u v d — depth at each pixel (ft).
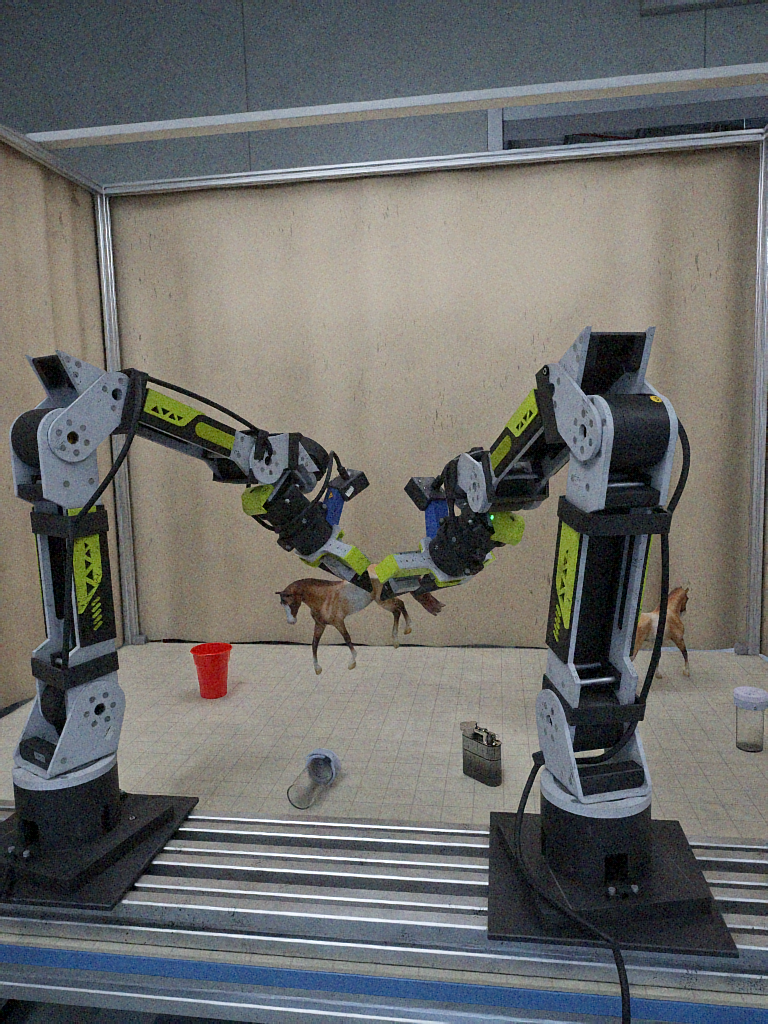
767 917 1.940
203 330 4.899
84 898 2.071
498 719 3.641
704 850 2.251
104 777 2.300
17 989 2.164
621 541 2.022
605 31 5.845
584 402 1.821
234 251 4.812
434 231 4.595
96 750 2.314
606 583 2.089
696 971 1.864
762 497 4.407
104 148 6.611
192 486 5.052
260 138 6.378
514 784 2.974
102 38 6.497
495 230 4.571
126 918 2.115
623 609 2.083
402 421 4.792
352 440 4.860
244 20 6.283
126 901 2.086
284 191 4.741
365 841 2.368
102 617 2.316
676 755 3.192
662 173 4.384
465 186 4.556
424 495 2.971
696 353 4.489
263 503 2.931
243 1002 2.068
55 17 6.543
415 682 4.209
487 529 2.720
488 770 2.955
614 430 1.756
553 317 4.559
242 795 2.947
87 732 2.286
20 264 4.143
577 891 1.962
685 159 4.377
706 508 4.563
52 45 6.577
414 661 4.591
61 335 4.539
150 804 2.492
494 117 6.044
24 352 4.157
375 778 3.059
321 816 2.514
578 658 2.154
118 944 2.100
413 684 4.176
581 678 2.213
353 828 2.454
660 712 3.671
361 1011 2.024
